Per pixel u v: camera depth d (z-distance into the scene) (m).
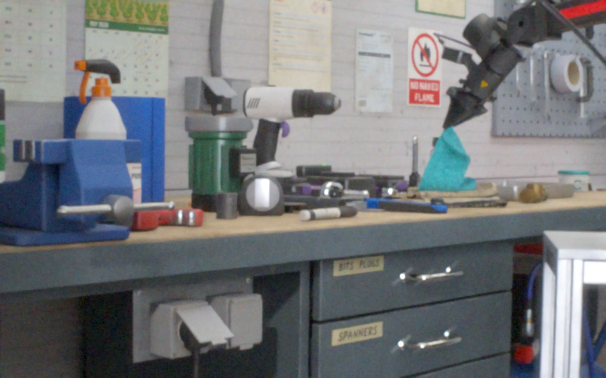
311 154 2.588
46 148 1.212
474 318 1.941
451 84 2.976
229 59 2.386
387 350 1.767
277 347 1.681
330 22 2.610
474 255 1.931
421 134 2.890
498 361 2.005
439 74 2.930
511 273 2.021
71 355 2.124
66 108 1.964
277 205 1.740
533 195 2.149
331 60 2.623
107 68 1.813
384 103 2.769
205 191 1.806
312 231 1.577
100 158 1.247
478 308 1.949
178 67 2.284
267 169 2.070
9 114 2.000
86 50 2.112
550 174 3.371
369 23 2.717
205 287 1.534
